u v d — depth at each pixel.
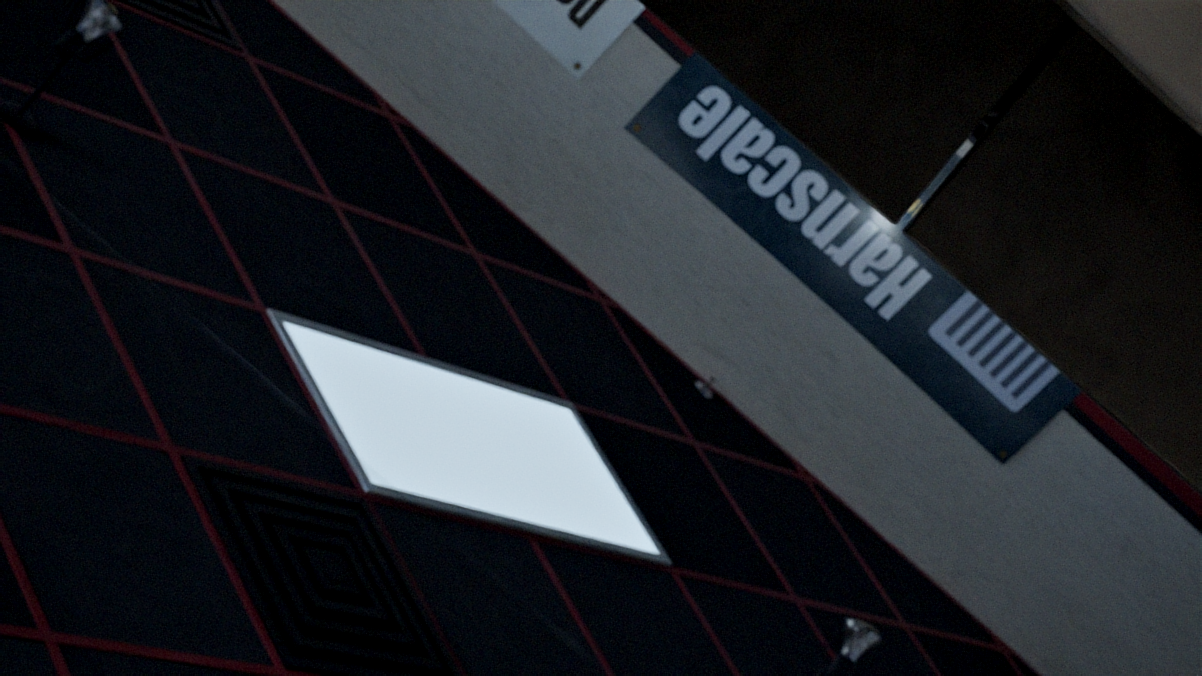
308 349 6.261
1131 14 0.475
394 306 6.839
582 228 8.007
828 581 7.625
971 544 8.219
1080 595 8.235
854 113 0.526
